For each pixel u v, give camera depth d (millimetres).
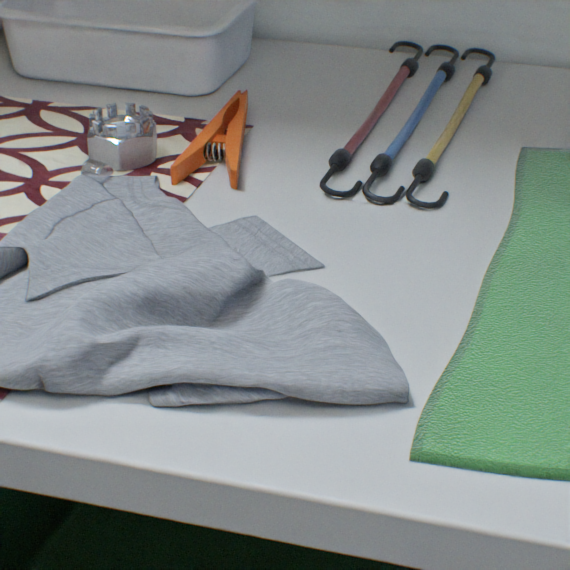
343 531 738
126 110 1095
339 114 1164
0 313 882
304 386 791
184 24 1285
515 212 1001
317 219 1003
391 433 782
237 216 1009
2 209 1020
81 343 803
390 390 797
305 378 792
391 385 798
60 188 1048
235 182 1039
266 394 802
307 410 802
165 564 1378
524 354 842
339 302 857
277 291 876
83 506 1457
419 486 741
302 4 1298
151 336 820
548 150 1089
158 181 1043
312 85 1218
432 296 909
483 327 869
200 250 929
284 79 1231
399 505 728
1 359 818
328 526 740
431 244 969
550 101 1181
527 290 907
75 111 1173
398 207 1018
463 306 898
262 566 1374
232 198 1034
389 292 914
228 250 881
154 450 771
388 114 1162
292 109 1174
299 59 1272
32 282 899
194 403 802
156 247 953
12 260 922
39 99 1199
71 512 1444
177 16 1285
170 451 770
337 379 793
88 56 1205
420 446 765
